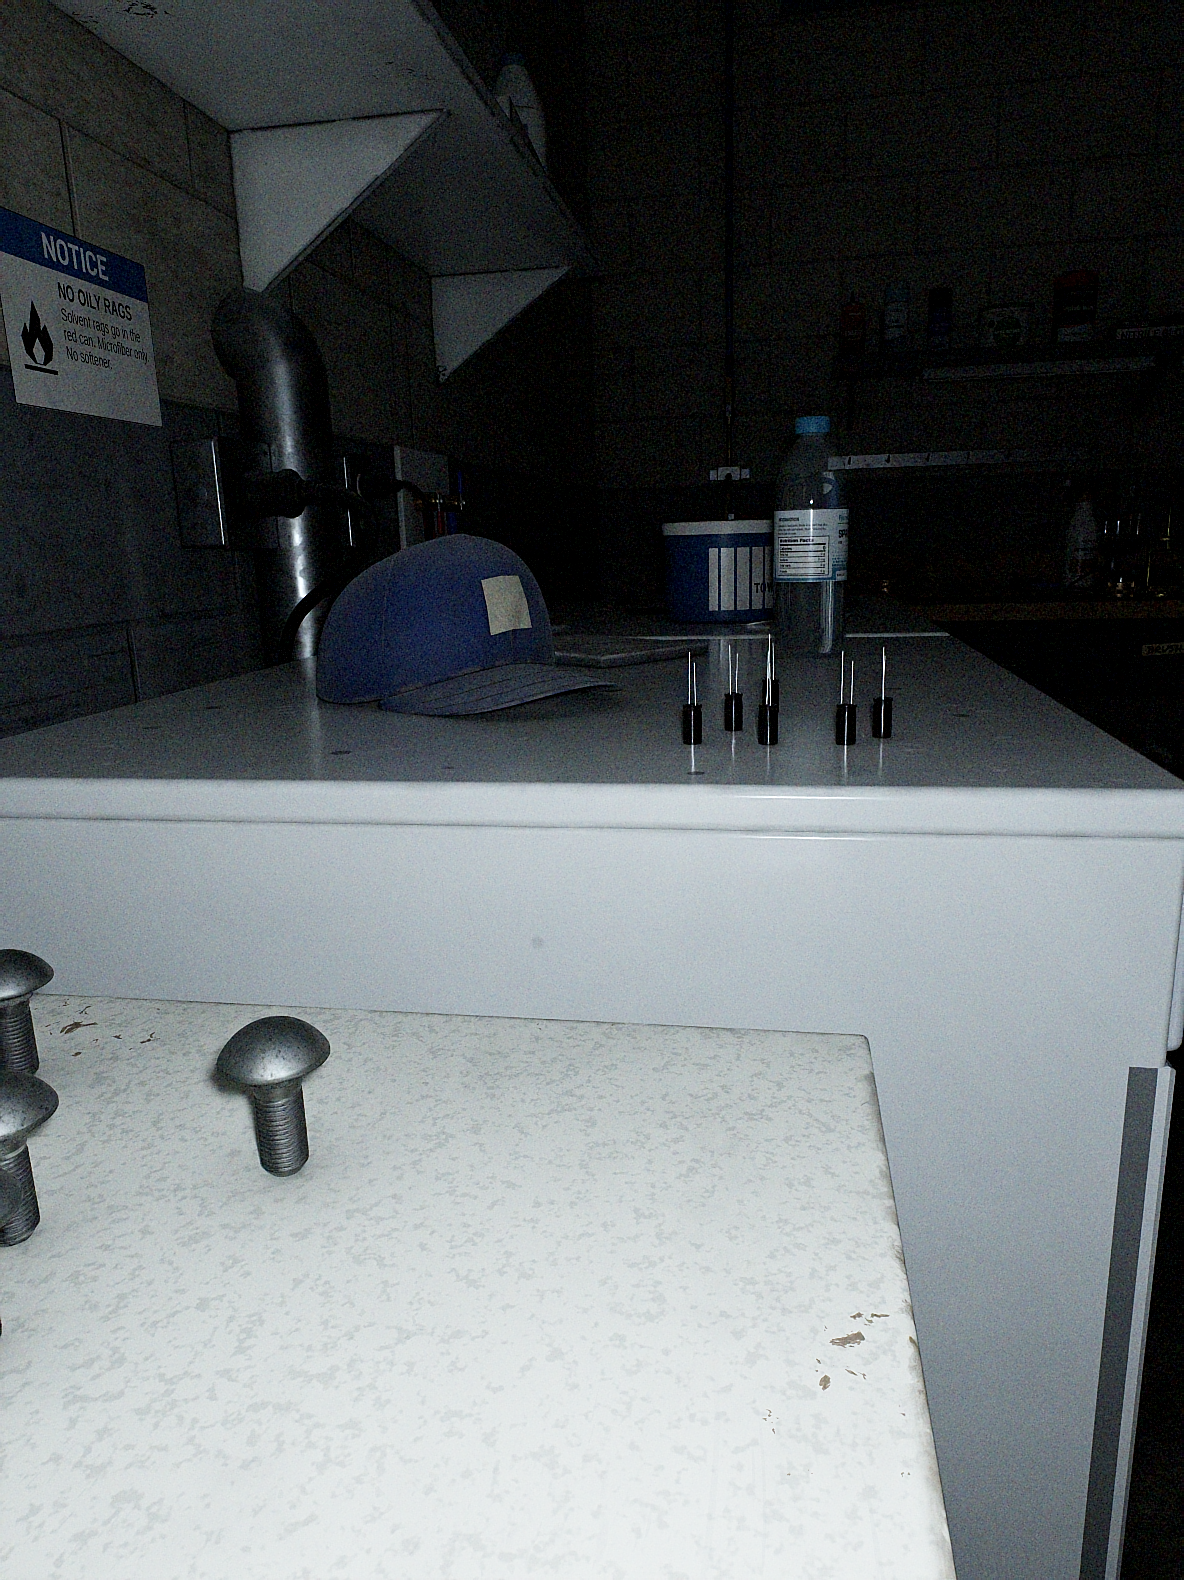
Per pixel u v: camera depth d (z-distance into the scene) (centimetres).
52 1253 28.1
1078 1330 50.5
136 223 95.8
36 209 83.1
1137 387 299.0
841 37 291.3
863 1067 36.5
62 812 53.5
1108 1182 48.5
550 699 74.3
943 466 312.5
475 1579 19.0
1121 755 51.1
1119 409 301.1
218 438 100.1
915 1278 51.4
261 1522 20.2
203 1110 35.1
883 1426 21.9
